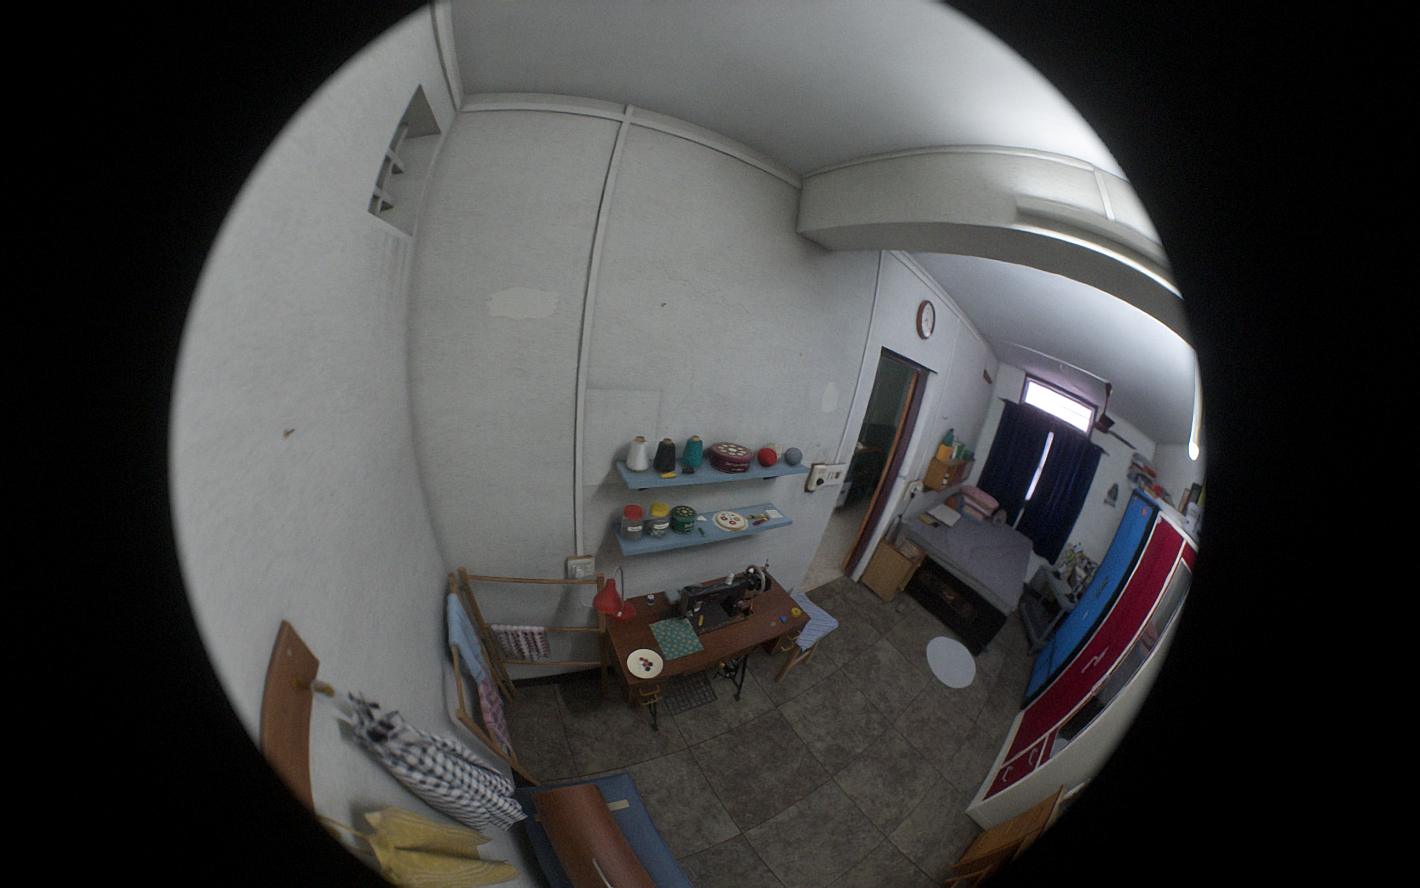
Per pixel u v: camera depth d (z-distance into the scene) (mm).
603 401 1013
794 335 1229
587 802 489
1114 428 1242
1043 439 2285
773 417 1355
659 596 1412
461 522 939
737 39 264
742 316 1097
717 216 895
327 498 302
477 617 1023
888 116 393
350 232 240
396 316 549
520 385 874
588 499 1131
